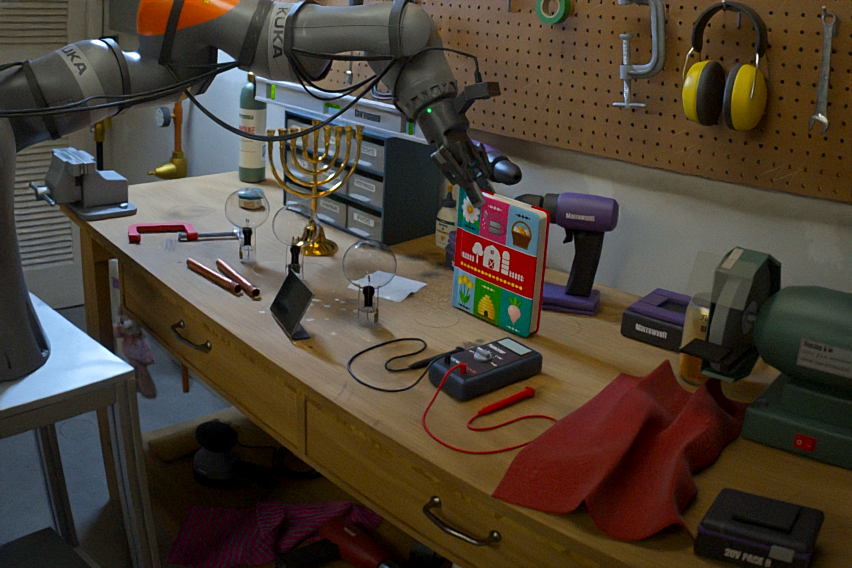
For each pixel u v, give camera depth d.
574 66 1.361
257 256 1.401
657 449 0.782
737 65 1.092
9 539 1.443
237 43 1.254
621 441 0.751
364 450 0.927
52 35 2.827
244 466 1.527
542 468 0.754
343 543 1.295
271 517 1.407
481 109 1.515
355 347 1.059
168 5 1.244
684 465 0.698
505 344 1.018
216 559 1.256
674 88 1.220
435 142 1.229
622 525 0.649
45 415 0.980
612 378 0.978
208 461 1.537
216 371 1.203
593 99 1.331
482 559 0.776
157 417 2.180
